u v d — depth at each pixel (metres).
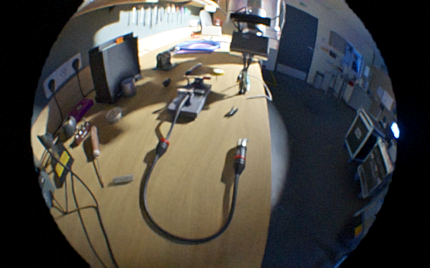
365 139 0.910
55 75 0.154
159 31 0.841
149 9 0.553
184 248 0.132
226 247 0.138
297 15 1.973
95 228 0.108
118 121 0.291
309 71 2.967
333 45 1.910
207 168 0.230
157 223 0.154
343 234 0.547
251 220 0.169
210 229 0.158
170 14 0.854
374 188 0.521
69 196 0.122
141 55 0.745
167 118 0.309
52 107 0.192
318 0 1.140
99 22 0.278
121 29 0.466
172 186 0.201
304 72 3.049
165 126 0.291
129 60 0.356
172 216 0.166
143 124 0.291
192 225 0.160
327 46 2.204
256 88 0.441
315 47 2.415
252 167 0.235
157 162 0.229
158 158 0.235
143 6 0.507
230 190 0.204
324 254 0.473
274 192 1.096
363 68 1.837
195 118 0.315
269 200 0.191
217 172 0.226
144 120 0.301
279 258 0.619
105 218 0.132
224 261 0.120
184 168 0.226
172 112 0.310
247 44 0.371
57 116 0.233
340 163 1.293
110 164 0.209
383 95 1.161
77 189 0.145
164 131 0.281
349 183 1.039
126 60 0.341
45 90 0.119
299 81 3.108
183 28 1.171
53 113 0.204
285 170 1.261
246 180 0.217
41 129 0.131
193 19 1.339
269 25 0.304
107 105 0.340
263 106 0.369
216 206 0.184
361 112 1.030
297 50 2.703
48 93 0.141
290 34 2.463
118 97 0.352
